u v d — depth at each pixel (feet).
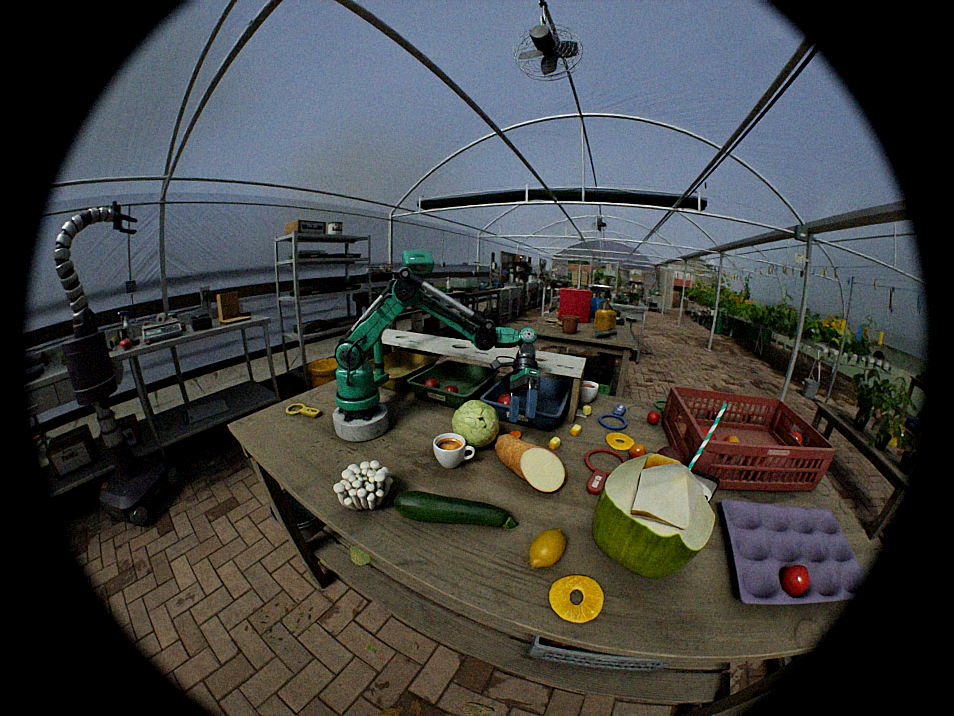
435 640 2.242
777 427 1.712
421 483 1.665
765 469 1.200
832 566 0.427
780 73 0.992
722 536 1.023
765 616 0.482
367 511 1.387
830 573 0.412
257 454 1.695
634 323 24.064
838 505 0.786
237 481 4.244
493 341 1.985
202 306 5.583
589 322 7.942
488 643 1.781
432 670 1.845
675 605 0.742
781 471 1.143
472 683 1.712
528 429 2.335
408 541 1.220
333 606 2.461
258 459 1.655
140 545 1.912
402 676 1.727
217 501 3.595
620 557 0.935
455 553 1.169
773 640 0.353
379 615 2.477
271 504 2.259
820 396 7.465
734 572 0.783
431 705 1.422
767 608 0.512
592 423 2.406
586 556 1.116
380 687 1.547
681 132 6.488
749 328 19.451
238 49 1.214
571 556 1.128
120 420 3.118
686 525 0.732
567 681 1.323
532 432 2.288
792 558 0.646
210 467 4.380
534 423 2.306
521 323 21.607
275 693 1.084
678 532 0.762
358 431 2.017
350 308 10.973
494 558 1.144
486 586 0.990
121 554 1.516
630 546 0.879
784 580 0.540
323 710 1.100
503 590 0.968
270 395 6.552
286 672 1.391
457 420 1.970
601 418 2.440
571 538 1.239
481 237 20.863
